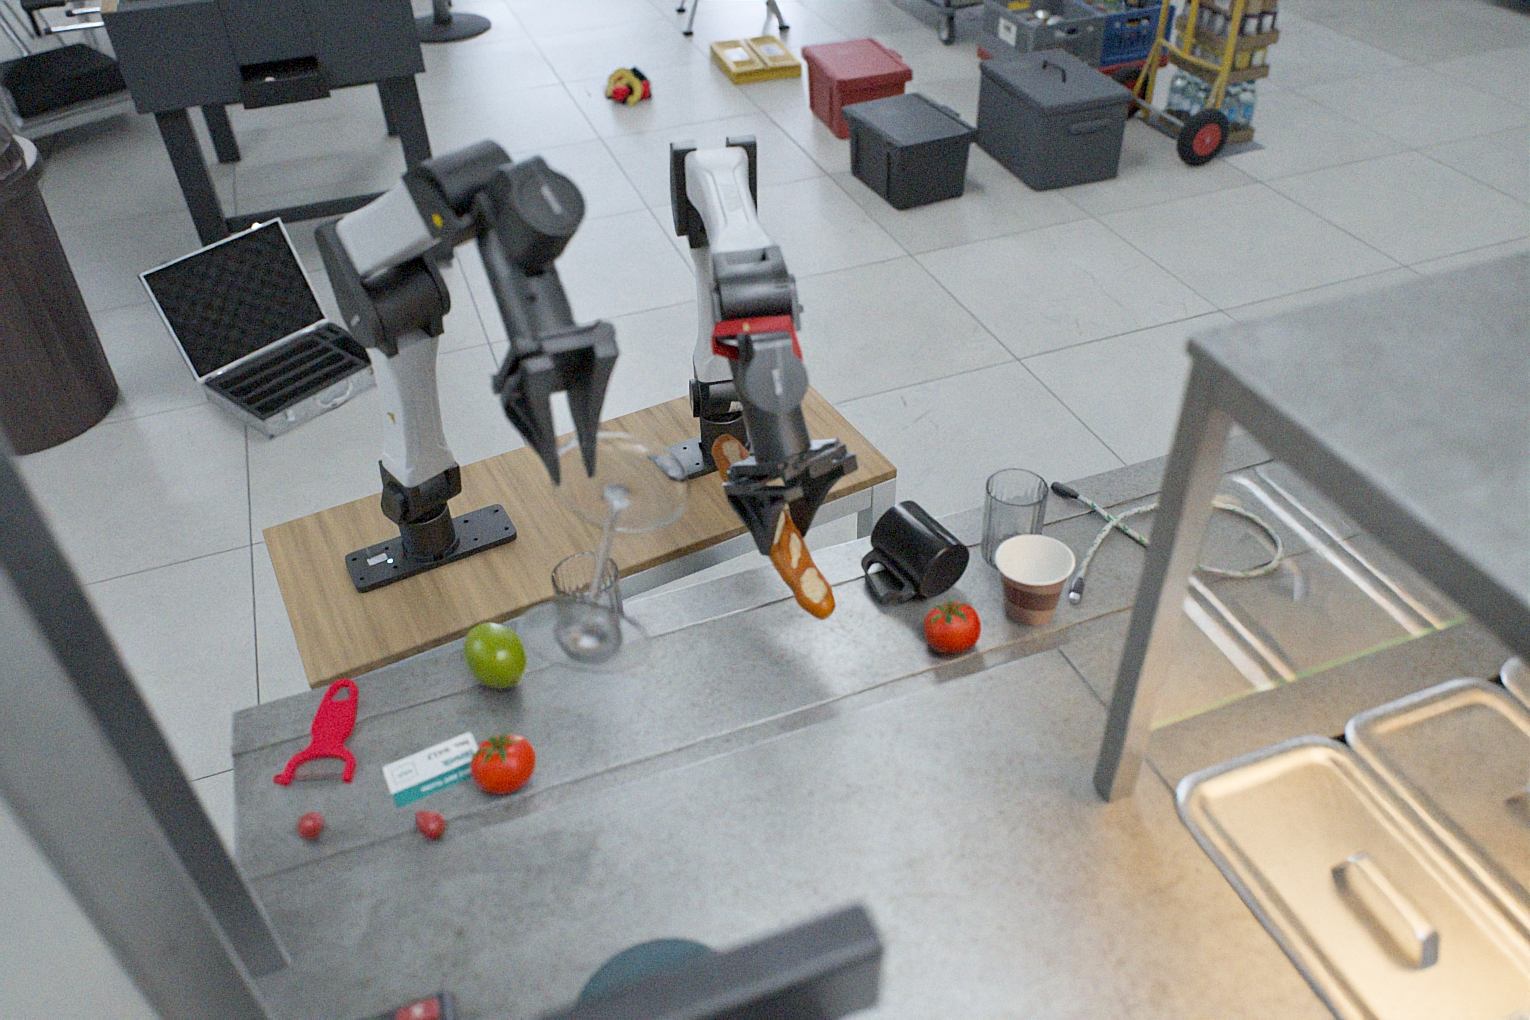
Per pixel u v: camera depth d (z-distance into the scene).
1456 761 1.001
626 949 0.874
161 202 4.112
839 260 3.638
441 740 1.123
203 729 2.241
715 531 1.456
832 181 4.091
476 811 1.058
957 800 0.987
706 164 1.209
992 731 1.043
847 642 1.208
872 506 1.565
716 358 1.428
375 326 1.127
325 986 0.874
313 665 1.298
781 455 1.115
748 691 1.160
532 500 1.514
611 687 1.169
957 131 3.802
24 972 0.580
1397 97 4.545
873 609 1.244
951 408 3.000
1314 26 5.220
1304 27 5.213
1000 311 3.370
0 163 2.656
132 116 4.767
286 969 0.885
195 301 3.074
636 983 0.531
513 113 4.675
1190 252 3.614
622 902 0.921
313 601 1.378
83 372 2.973
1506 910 0.889
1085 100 3.817
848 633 1.218
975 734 1.041
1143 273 3.520
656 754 1.100
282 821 1.055
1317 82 4.693
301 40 3.143
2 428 2.887
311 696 1.171
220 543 2.667
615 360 0.921
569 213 0.885
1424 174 4.000
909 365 3.163
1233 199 3.893
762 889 0.926
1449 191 3.893
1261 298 3.387
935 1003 0.850
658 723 1.131
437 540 1.401
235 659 2.382
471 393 3.117
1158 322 3.299
